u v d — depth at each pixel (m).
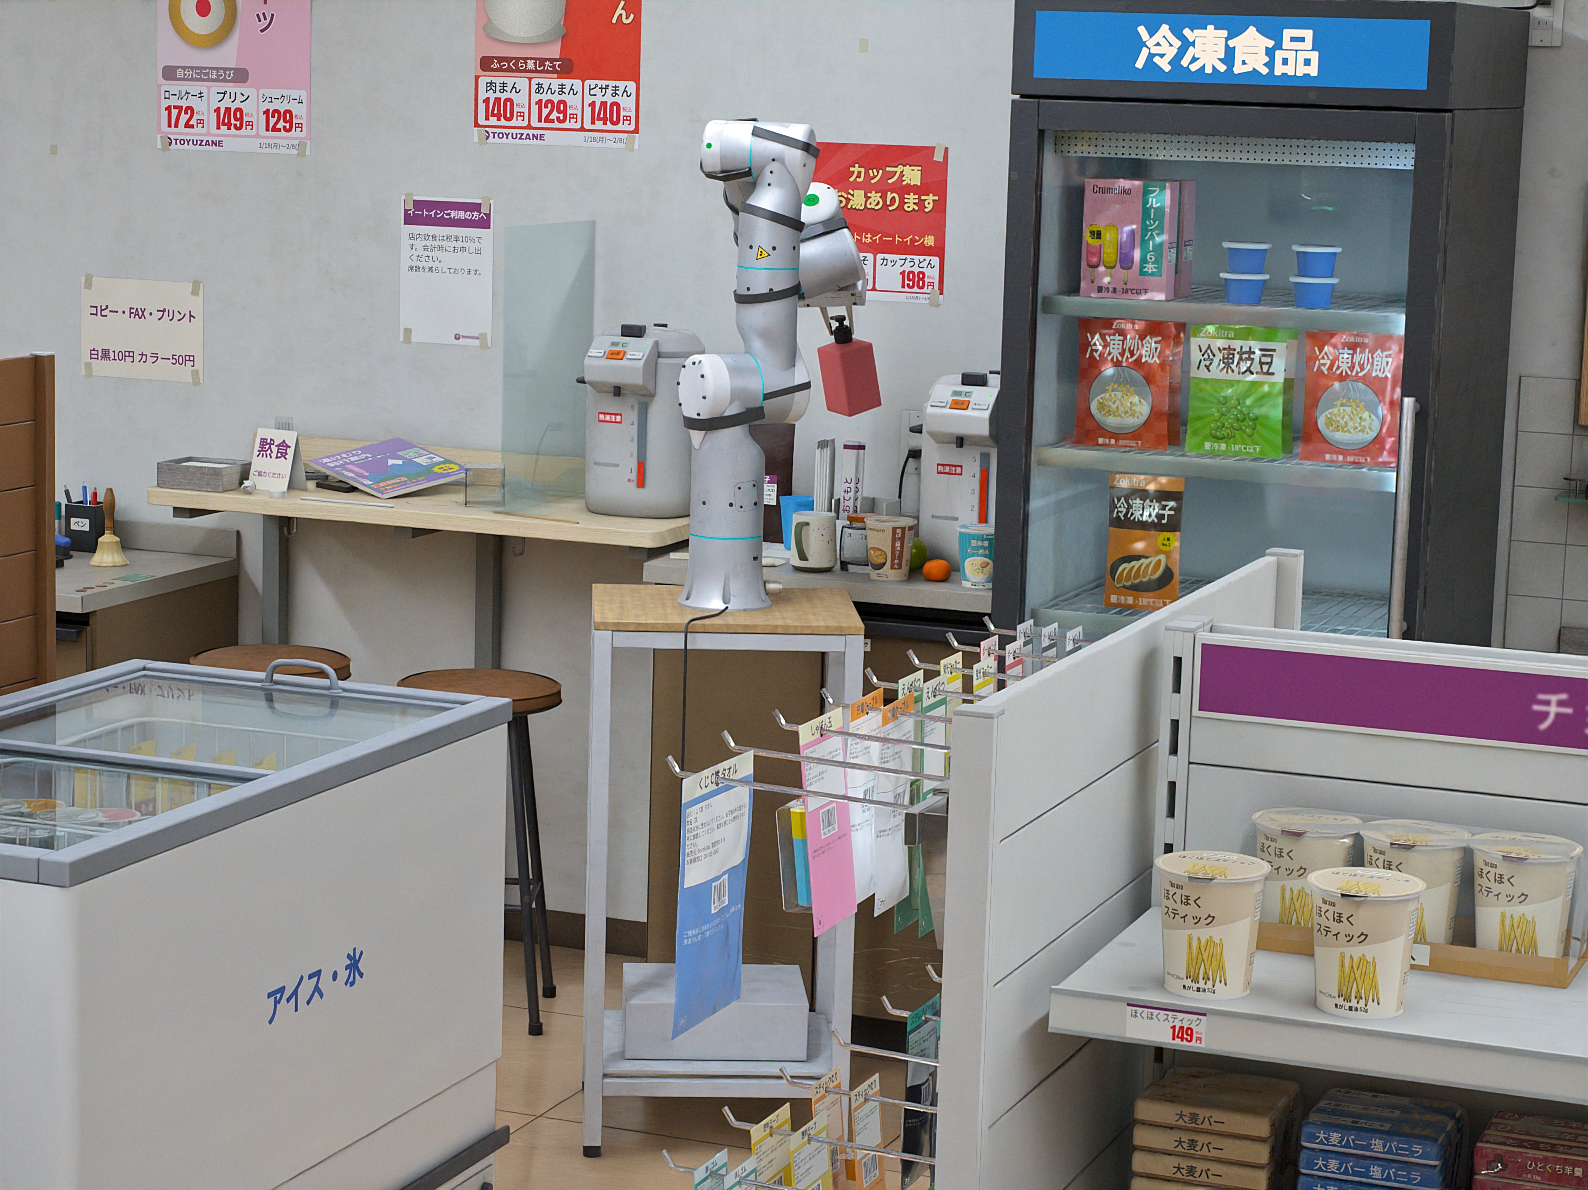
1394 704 2.632
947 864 2.337
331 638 7.212
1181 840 2.713
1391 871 2.471
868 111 6.616
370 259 7.058
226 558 7.255
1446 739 2.621
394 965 4.918
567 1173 5.677
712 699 6.371
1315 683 2.653
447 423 7.043
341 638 7.203
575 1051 6.368
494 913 5.210
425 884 4.987
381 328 7.070
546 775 7.067
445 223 6.982
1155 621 2.746
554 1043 6.415
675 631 5.630
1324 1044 2.405
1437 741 2.627
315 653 6.732
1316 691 2.653
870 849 2.790
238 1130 4.540
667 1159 2.551
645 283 6.837
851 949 5.732
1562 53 6.118
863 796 2.773
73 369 7.359
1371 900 2.403
